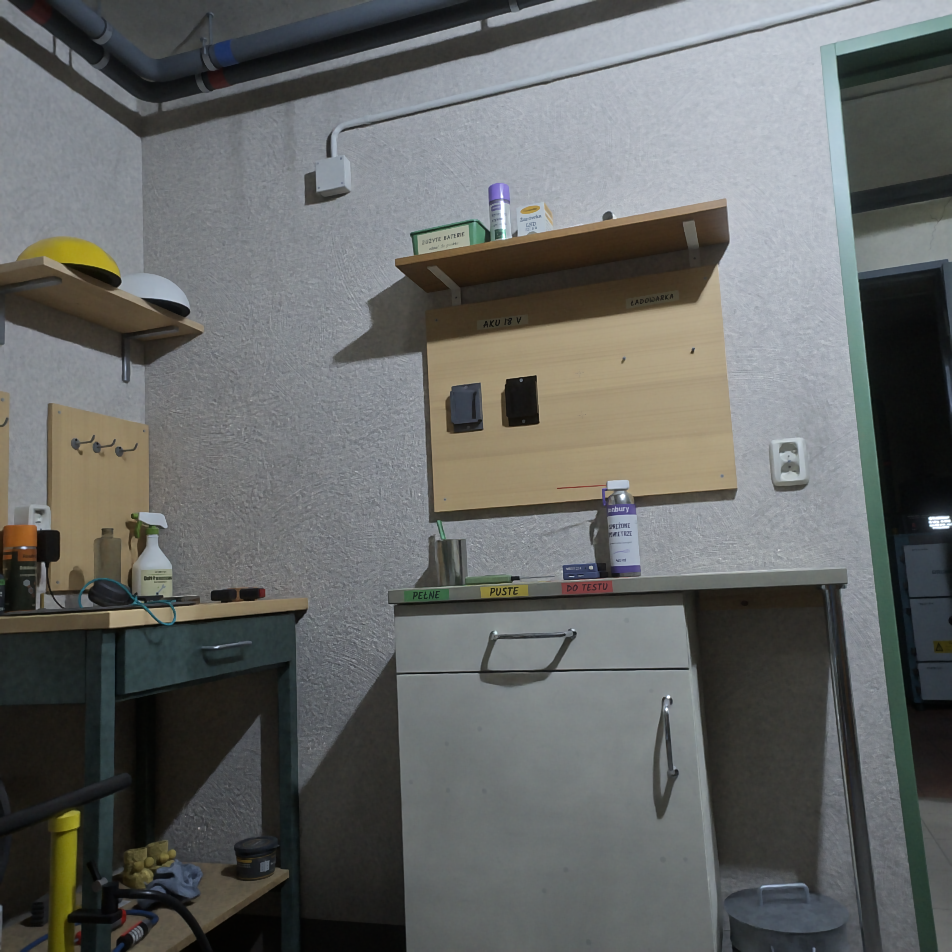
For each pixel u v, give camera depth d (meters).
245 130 2.377
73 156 2.225
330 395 2.212
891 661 1.746
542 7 2.133
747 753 1.813
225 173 2.384
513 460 2.017
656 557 1.911
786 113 1.921
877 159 3.171
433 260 1.937
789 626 1.811
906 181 3.369
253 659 1.935
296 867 2.068
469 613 1.734
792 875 1.764
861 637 1.767
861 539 1.785
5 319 1.972
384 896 2.031
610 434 1.950
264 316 2.299
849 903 1.728
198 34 2.268
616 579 1.633
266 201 2.333
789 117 1.918
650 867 1.577
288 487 2.223
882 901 1.711
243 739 2.190
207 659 1.778
